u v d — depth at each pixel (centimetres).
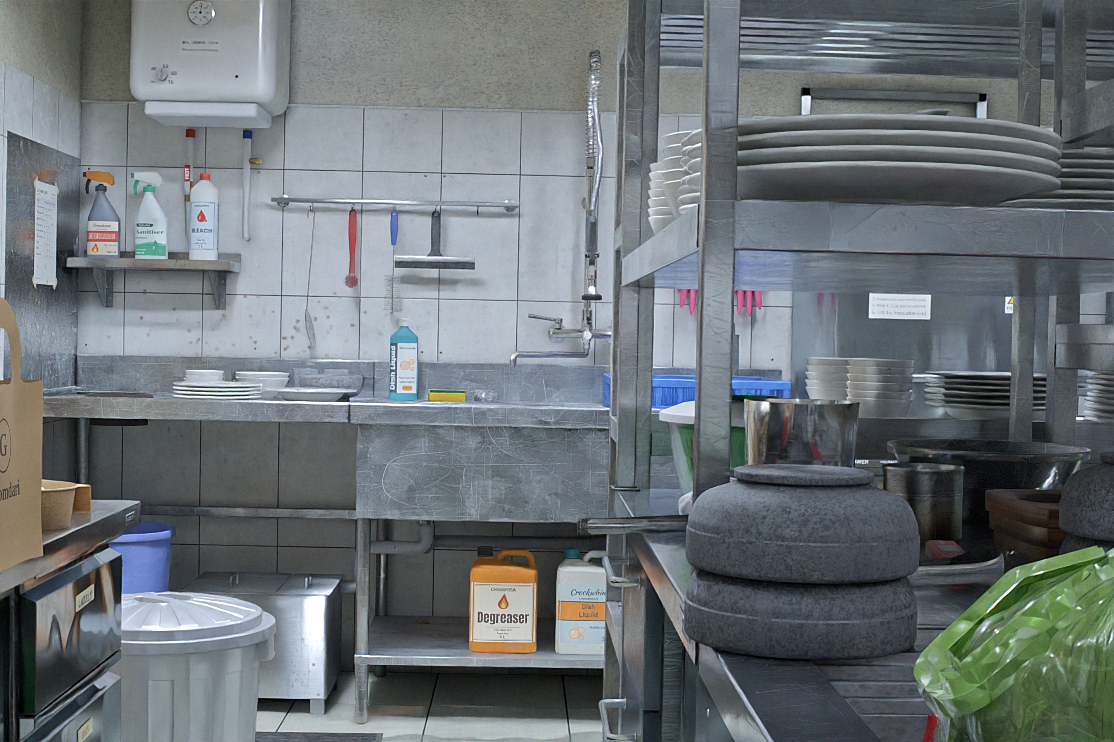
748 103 498.3
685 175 191.0
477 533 499.7
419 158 495.7
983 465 205.8
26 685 215.3
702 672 129.8
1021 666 66.3
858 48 292.4
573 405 477.6
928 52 294.4
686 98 497.7
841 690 122.0
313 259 495.7
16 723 215.5
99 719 249.2
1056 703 65.5
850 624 119.1
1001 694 67.2
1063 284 195.6
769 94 498.4
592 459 430.0
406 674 498.1
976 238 137.7
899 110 499.8
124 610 303.9
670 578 159.5
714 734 127.2
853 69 303.9
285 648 441.2
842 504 120.3
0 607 209.1
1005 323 428.5
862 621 119.4
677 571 163.8
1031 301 249.8
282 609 440.8
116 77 492.5
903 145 134.0
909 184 138.2
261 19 457.9
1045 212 137.8
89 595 241.8
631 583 221.5
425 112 495.4
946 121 134.1
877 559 119.8
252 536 497.7
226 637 299.2
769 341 500.5
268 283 495.5
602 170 497.5
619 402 248.4
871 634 119.8
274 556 498.1
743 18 255.0
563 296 498.3
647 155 254.4
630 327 248.1
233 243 494.9
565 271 498.1
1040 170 142.9
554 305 498.3
